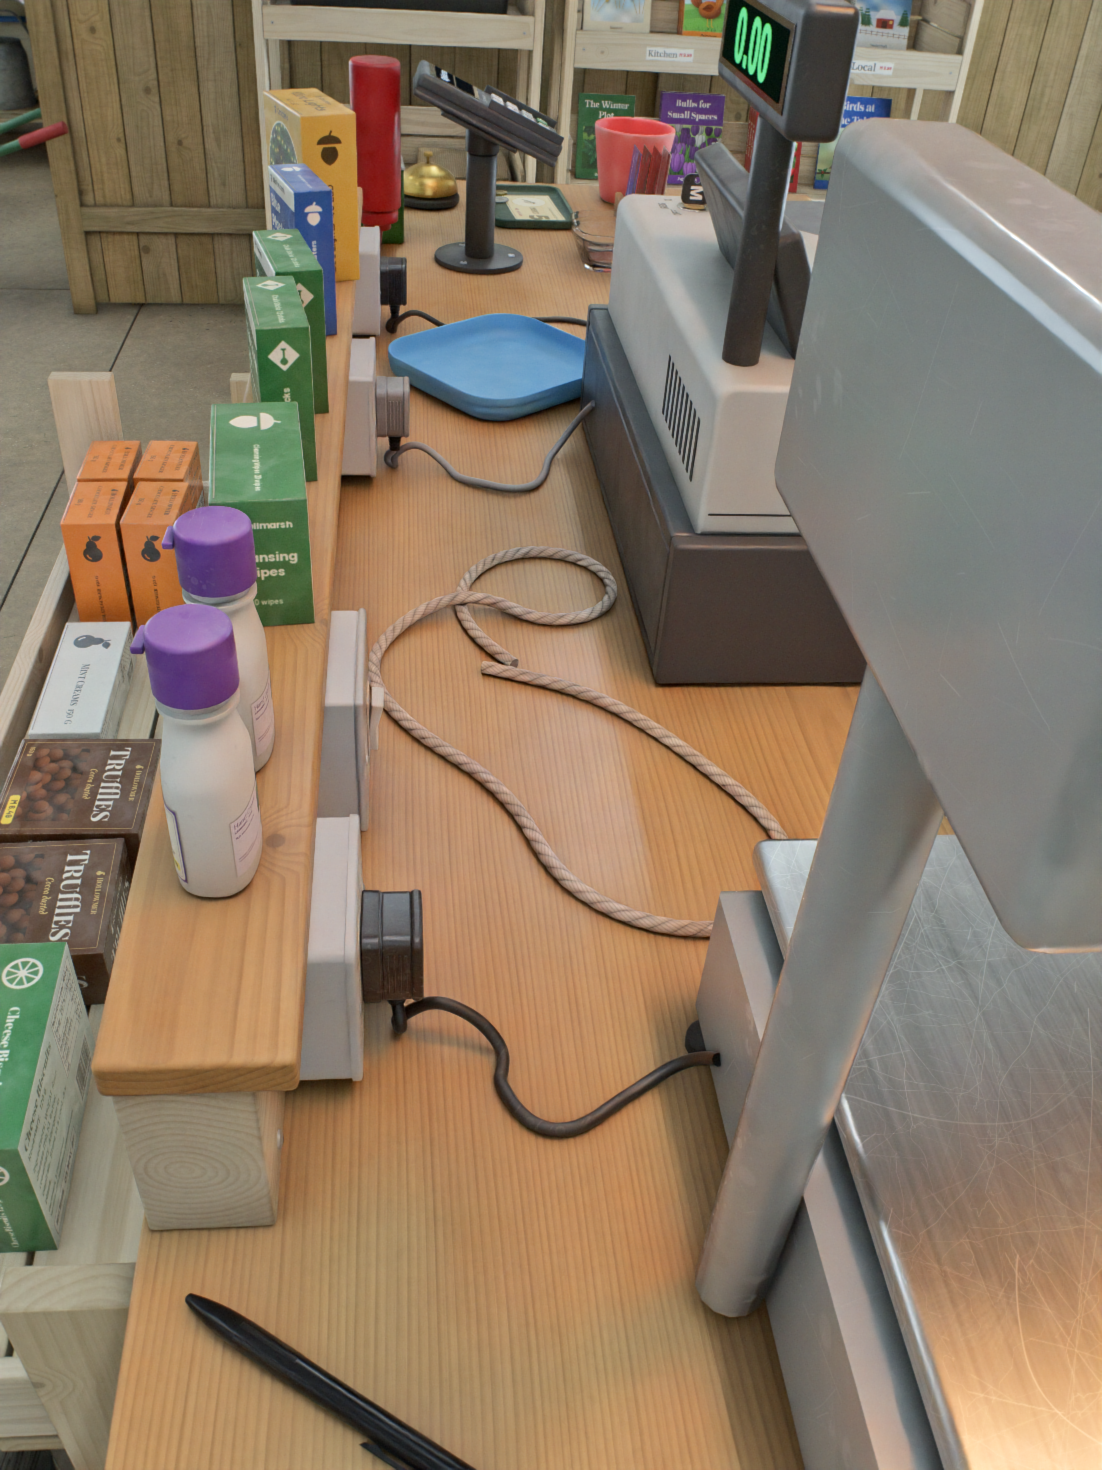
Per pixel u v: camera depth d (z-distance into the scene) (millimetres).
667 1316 461
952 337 225
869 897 308
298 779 515
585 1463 417
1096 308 184
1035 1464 327
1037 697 197
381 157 1321
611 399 919
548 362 1184
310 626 605
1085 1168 401
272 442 606
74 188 3449
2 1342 674
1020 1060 435
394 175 1342
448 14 2718
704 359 705
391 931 508
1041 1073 431
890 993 456
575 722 745
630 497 848
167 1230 475
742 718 758
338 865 507
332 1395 420
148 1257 466
